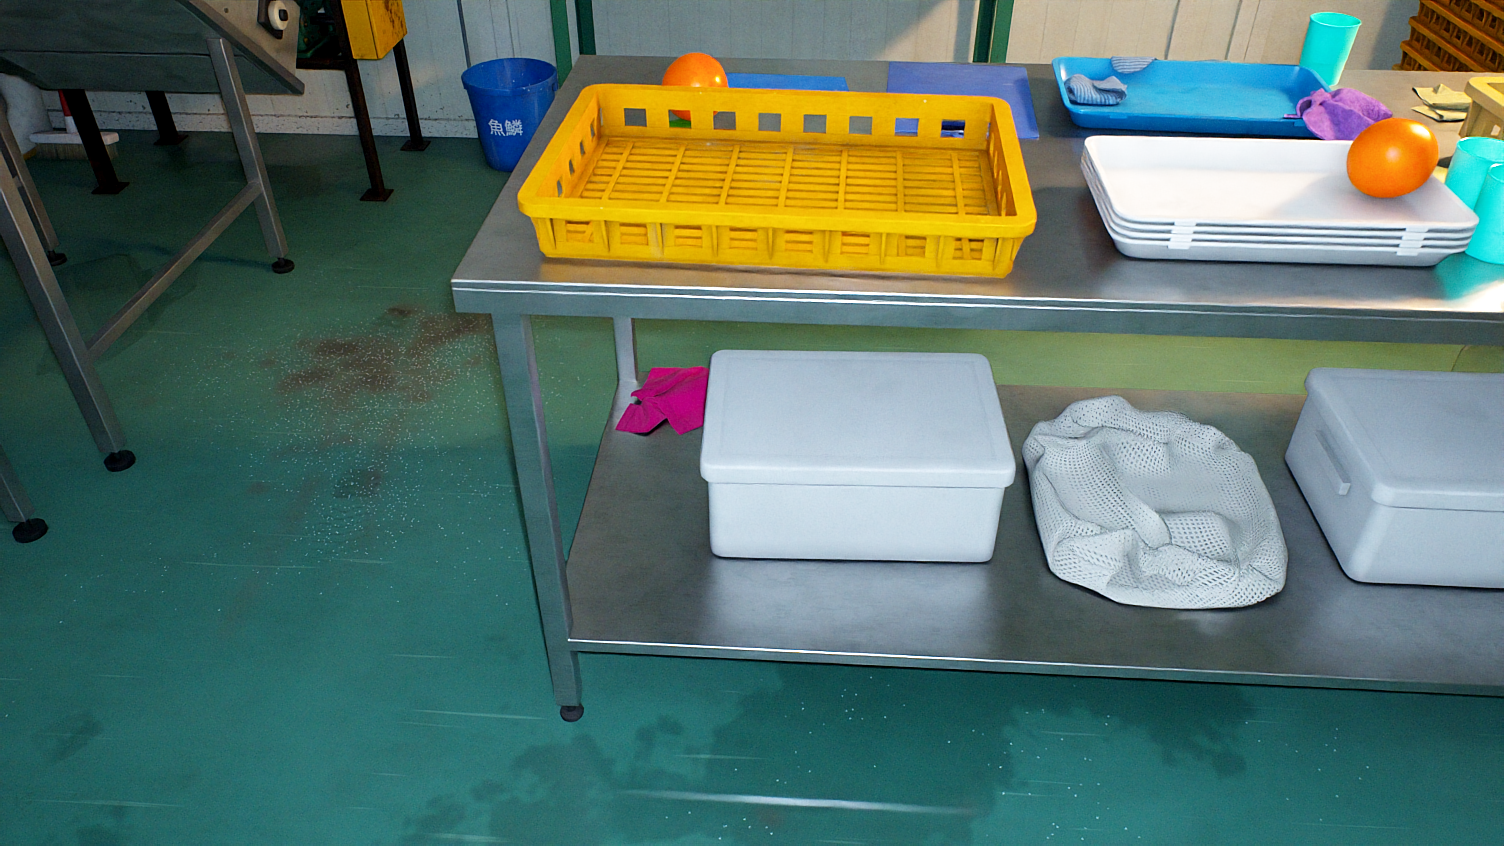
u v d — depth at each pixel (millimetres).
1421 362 2652
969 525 1762
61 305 2116
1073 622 1709
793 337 2748
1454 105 1680
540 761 1740
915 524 1764
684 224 1269
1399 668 1634
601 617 1720
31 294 2078
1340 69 1767
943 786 1702
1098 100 1701
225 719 1807
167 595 2034
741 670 1888
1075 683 1864
